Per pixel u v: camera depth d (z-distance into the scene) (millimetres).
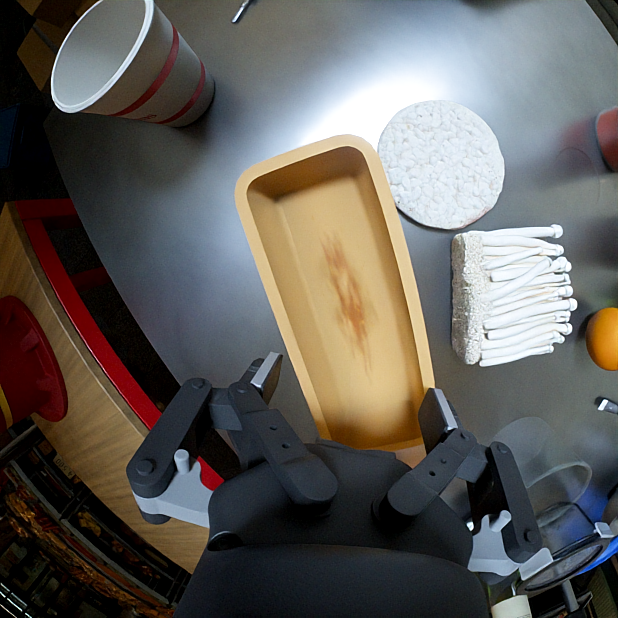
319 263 196
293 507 69
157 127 185
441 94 147
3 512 2119
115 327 1488
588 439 201
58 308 271
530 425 208
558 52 106
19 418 255
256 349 229
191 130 183
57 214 317
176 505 68
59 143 201
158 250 218
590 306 167
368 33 140
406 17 129
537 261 144
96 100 92
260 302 216
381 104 158
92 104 94
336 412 214
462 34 125
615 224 141
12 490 1772
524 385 198
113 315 1464
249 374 139
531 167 149
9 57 982
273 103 169
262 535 60
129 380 323
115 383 302
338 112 165
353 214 182
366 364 213
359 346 210
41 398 287
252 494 72
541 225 160
